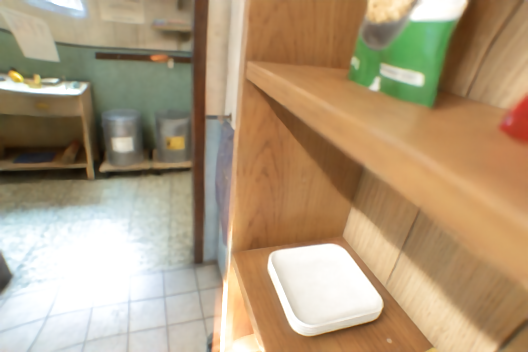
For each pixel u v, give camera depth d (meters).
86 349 1.366
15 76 2.280
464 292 0.320
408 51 0.210
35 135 2.715
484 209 0.094
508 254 0.088
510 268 0.088
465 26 0.301
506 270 0.089
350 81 0.280
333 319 0.350
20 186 2.451
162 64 2.813
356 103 0.192
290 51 0.339
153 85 2.880
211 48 1.334
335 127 0.172
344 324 0.350
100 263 1.837
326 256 0.454
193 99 1.422
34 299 1.564
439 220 0.110
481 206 0.094
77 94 2.271
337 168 0.455
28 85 2.258
